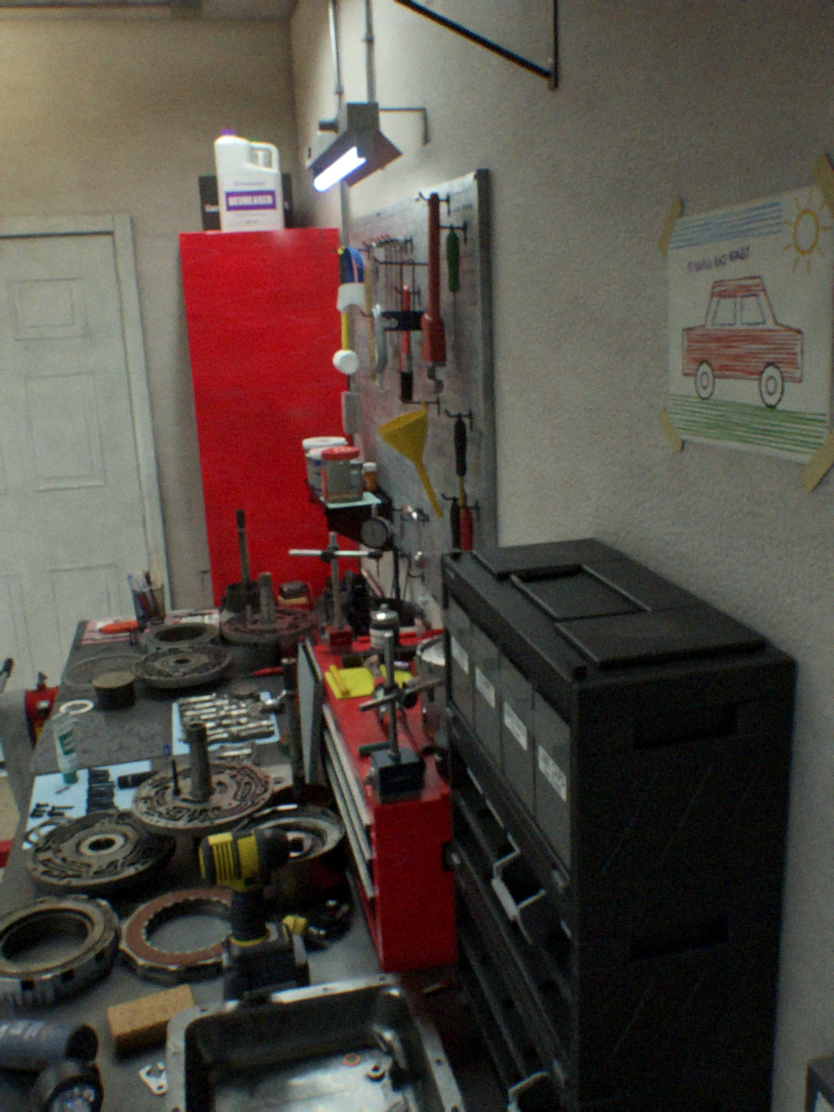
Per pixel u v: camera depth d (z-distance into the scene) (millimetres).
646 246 1083
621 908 898
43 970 1428
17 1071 1295
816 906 885
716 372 963
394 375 2361
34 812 1942
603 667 871
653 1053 945
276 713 2368
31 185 3640
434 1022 1352
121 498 3970
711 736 882
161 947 1534
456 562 1226
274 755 2155
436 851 1420
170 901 1610
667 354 1061
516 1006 1113
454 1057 1289
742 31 865
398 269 2208
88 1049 1250
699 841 899
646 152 1061
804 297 815
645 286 1095
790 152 816
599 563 1161
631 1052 939
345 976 1451
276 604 3188
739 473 943
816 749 863
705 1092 970
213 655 2623
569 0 1216
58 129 3616
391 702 1358
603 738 853
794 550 867
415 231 2020
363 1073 1266
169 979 1455
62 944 1550
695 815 891
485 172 1588
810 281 805
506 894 1041
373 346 2459
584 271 1255
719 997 946
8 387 3785
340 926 1555
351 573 2933
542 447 1469
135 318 3807
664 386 1075
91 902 1586
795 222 817
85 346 3810
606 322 1205
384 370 2474
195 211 3780
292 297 3033
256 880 1368
